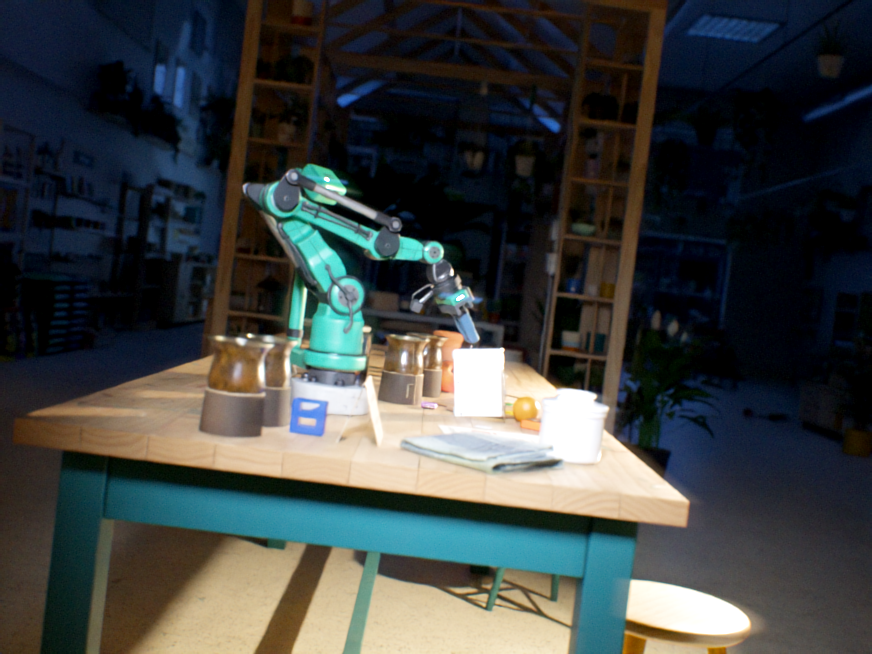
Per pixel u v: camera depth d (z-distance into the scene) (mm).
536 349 7735
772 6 13994
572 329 7596
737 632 1827
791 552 4648
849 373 9710
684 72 18413
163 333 12754
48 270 10434
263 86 6201
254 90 6385
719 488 6171
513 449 1490
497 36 9712
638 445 5895
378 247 1804
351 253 20017
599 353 6446
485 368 1933
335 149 9833
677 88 19785
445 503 1416
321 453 1375
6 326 8005
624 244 6095
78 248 11215
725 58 17075
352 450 1428
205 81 16028
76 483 1411
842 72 17054
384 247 1808
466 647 2899
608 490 1361
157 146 13806
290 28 6108
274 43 6575
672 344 5622
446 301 1892
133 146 12789
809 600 3857
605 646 1409
